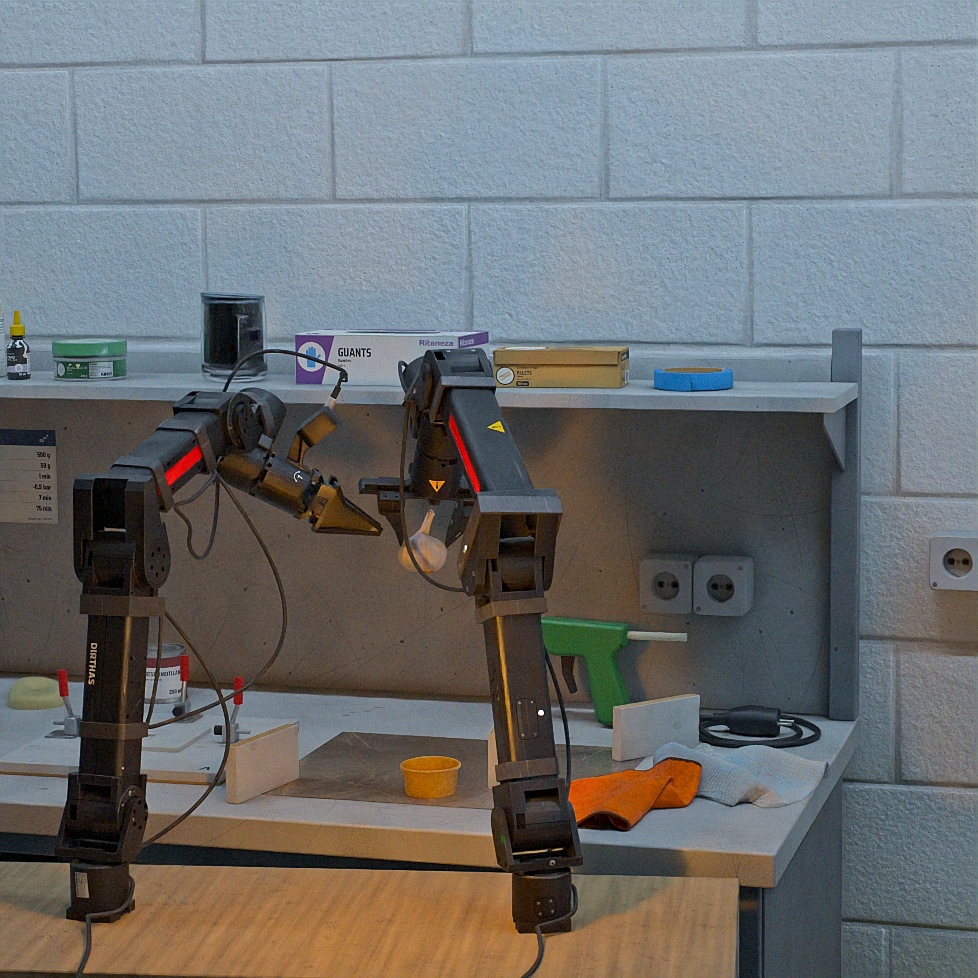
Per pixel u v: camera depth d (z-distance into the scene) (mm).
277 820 2778
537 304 3359
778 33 3219
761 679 3299
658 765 2913
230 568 3500
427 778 2850
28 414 3560
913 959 3326
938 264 3198
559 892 2425
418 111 3373
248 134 3447
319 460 3440
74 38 3504
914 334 3219
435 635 3424
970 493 3225
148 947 2395
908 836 3306
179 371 3454
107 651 2495
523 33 3316
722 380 3086
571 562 3354
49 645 3598
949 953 3310
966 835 3284
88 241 3538
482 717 3290
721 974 2297
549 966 2324
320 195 3428
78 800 2492
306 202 3439
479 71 3341
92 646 2502
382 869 2786
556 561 3360
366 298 3428
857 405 3190
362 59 3389
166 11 3459
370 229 3414
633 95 3284
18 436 3569
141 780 2524
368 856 2751
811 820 2867
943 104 3170
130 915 2500
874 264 3222
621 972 2305
